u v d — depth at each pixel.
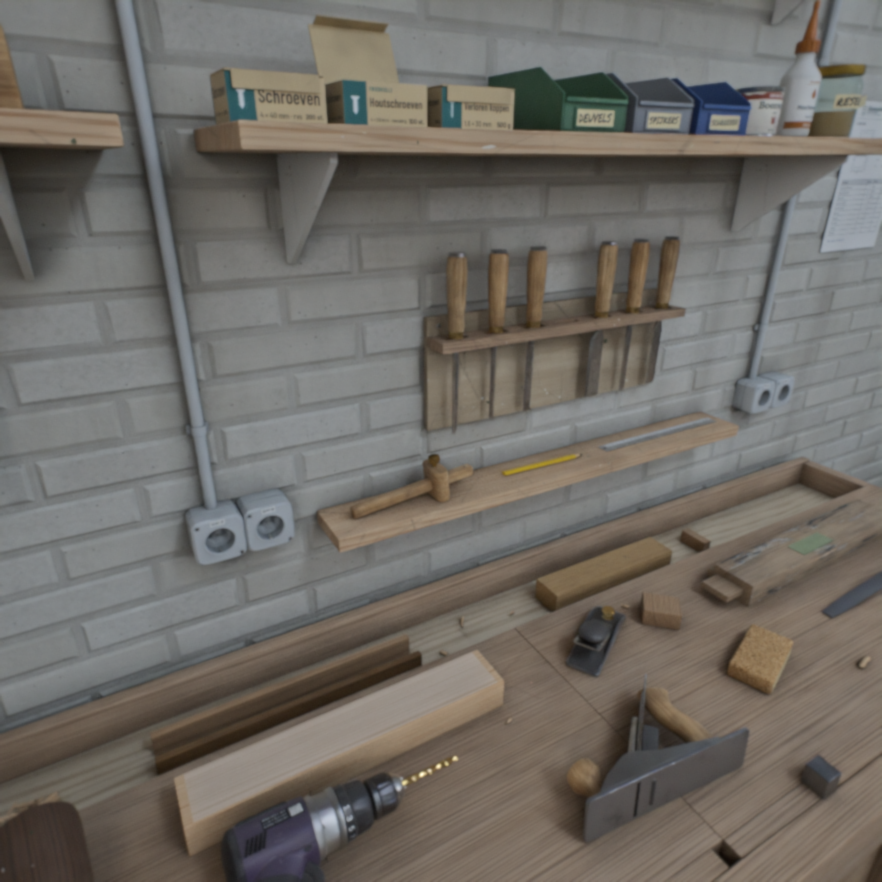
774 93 0.968
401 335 0.966
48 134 0.499
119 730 0.911
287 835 0.660
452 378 1.001
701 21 1.041
